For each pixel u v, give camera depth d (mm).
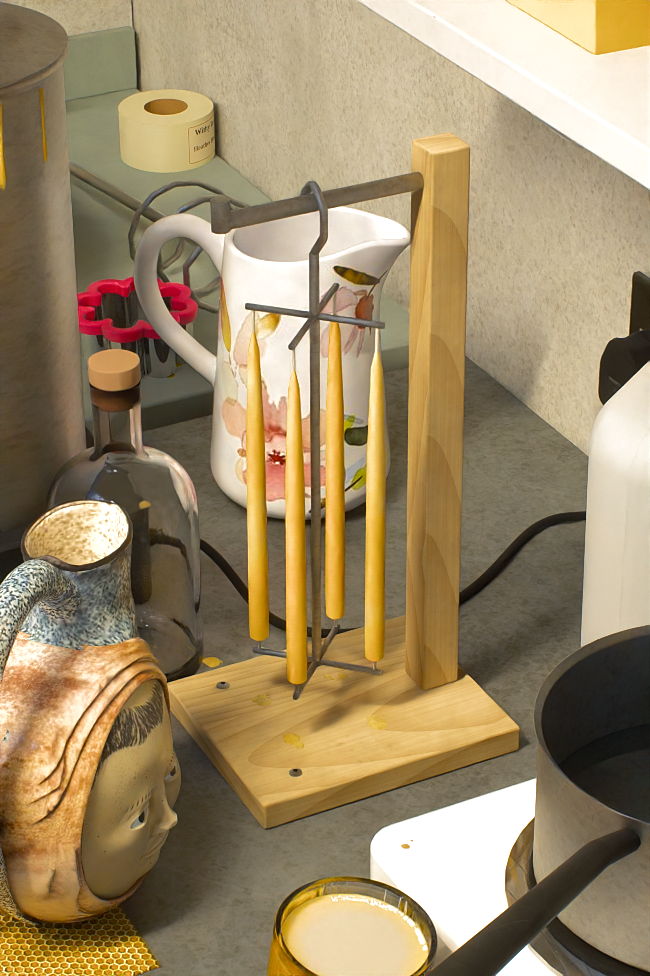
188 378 1937
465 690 1544
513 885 1294
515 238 1861
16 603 1266
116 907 1394
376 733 1506
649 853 1185
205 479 1804
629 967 1230
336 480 1480
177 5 2341
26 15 1544
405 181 1376
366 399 1714
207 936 1375
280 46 2156
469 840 1334
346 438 1712
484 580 1676
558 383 1853
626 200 1709
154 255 1716
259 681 1553
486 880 1305
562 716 1300
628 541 1410
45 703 1305
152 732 1339
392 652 1580
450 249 1400
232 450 1729
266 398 1695
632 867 1194
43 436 1585
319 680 1554
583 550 1717
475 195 1901
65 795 1293
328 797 1465
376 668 1499
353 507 1745
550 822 1238
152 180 2266
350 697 1538
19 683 1317
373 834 1451
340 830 1455
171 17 2361
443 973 1058
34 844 1300
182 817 1466
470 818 1350
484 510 1764
